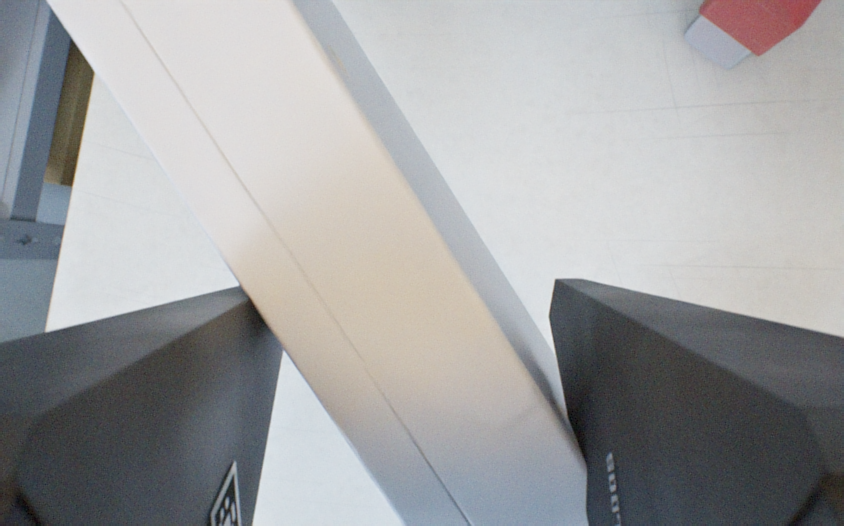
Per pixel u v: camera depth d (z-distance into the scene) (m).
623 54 0.345
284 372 0.356
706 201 0.342
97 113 0.363
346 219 0.109
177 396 0.078
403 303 0.111
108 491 0.061
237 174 0.109
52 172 0.822
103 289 0.363
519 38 0.348
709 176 0.342
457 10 0.350
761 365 0.063
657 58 0.343
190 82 0.107
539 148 0.347
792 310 0.339
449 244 0.112
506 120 0.348
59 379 0.060
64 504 0.053
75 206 0.364
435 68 0.351
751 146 0.340
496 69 0.349
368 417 0.114
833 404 0.051
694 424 0.069
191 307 0.103
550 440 0.113
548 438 0.113
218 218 0.110
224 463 0.097
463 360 0.111
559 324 0.134
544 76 0.347
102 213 0.363
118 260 0.362
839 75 0.338
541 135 0.347
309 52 0.105
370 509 0.353
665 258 0.343
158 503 0.072
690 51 0.342
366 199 0.108
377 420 0.114
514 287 0.348
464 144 0.350
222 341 0.096
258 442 0.117
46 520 0.051
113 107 0.362
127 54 0.107
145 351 0.071
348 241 0.110
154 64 0.107
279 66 0.106
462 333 0.111
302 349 0.113
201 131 0.108
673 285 0.343
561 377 0.133
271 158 0.108
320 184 0.108
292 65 0.106
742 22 0.286
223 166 0.109
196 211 0.110
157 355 0.072
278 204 0.109
